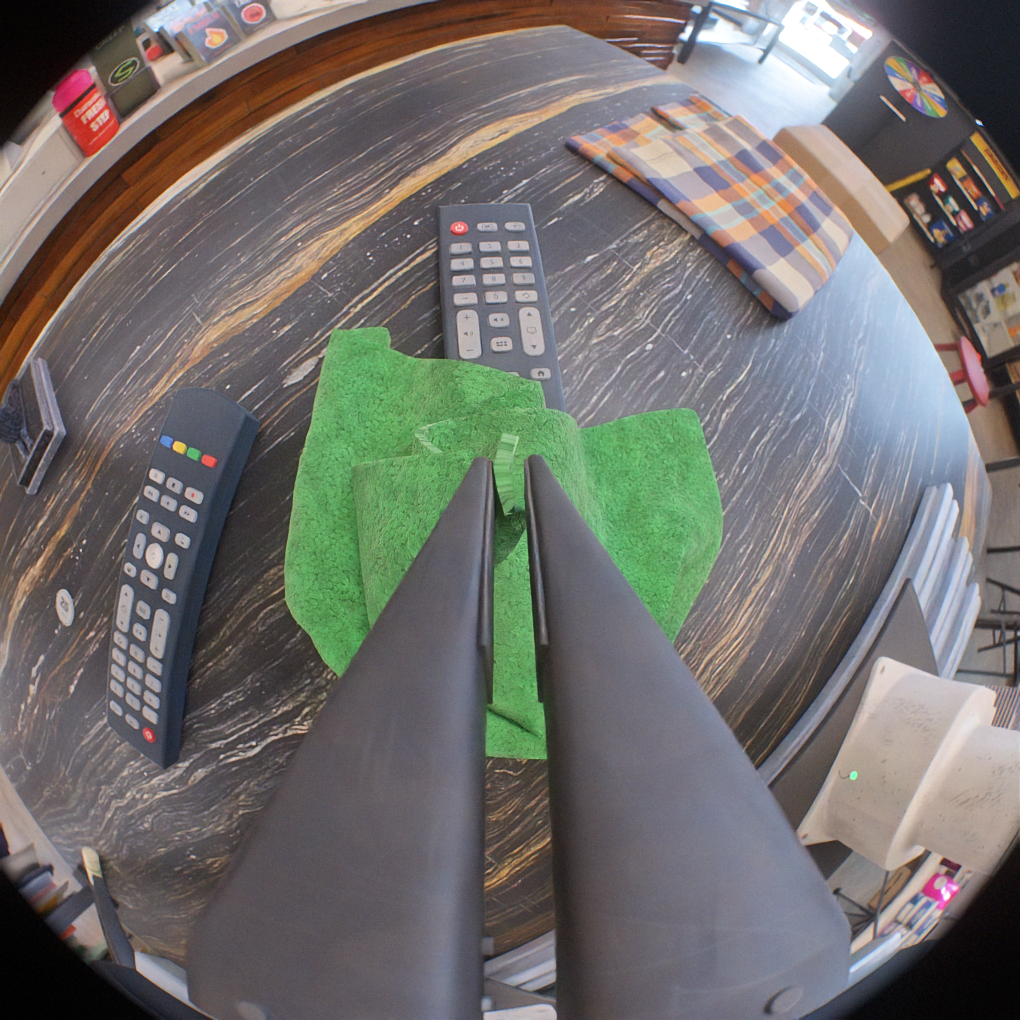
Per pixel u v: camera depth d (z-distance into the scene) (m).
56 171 0.135
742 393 0.223
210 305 0.203
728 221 0.228
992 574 1.297
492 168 0.225
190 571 0.169
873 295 0.251
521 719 0.154
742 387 0.224
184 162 0.316
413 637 0.065
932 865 0.348
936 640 0.197
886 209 0.758
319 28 0.234
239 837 0.175
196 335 0.200
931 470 0.240
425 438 0.157
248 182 0.212
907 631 0.184
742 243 0.225
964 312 1.286
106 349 0.194
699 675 0.207
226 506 0.187
